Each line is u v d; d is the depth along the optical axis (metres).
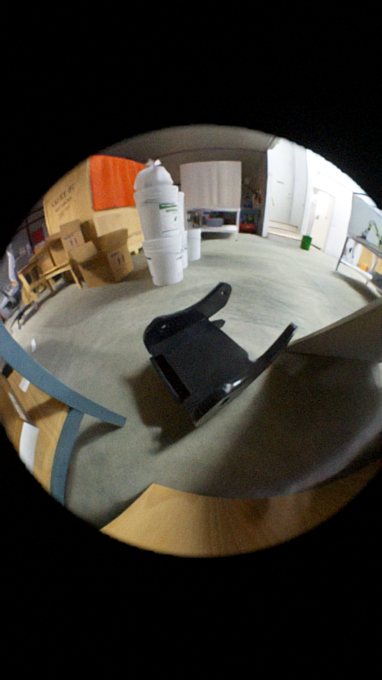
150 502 0.184
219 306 0.569
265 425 0.403
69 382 0.498
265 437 0.376
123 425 0.399
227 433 0.397
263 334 0.678
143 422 0.419
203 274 1.167
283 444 0.350
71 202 0.673
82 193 0.631
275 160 1.613
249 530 0.104
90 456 0.303
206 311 0.540
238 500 0.235
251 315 0.777
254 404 0.457
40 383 0.138
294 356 0.583
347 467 0.214
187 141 1.029
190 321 0.520
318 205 2.394
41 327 0.832
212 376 0.397
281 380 0.511
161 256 0.856
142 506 0.160
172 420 0.429
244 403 0.462
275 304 0.855
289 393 0.471
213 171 1.341
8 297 0.577
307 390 0.469
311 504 0.135
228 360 0.431
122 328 0.737
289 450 0.332
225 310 0.809
